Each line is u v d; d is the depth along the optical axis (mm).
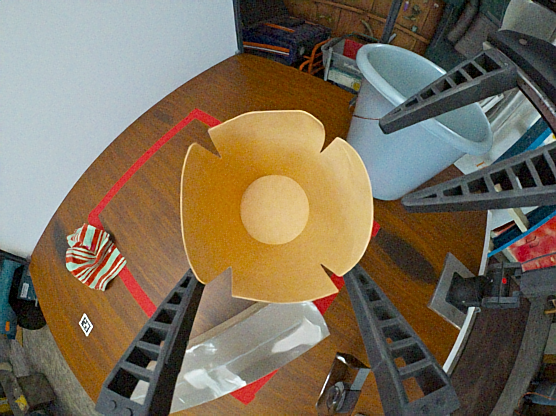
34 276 310
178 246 387
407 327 65
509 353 617
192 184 110
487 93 60
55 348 658
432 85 80
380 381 54
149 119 543
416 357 55
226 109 548
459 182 62
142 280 354
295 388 279
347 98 584
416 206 77
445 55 766
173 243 389
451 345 286
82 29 199
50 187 360
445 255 380
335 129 520
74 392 527
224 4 473
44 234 372
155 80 513
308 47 1095
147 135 514
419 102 86
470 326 834
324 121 532
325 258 131
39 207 339
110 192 436
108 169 466
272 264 156
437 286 342
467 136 256
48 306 285
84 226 335
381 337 64
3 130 139
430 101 81
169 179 451
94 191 437
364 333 76
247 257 160
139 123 538
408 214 423
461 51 531
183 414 236
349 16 1109
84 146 423
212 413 246
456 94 70
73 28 175
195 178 112
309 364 300
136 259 371
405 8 762
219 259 128
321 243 152
